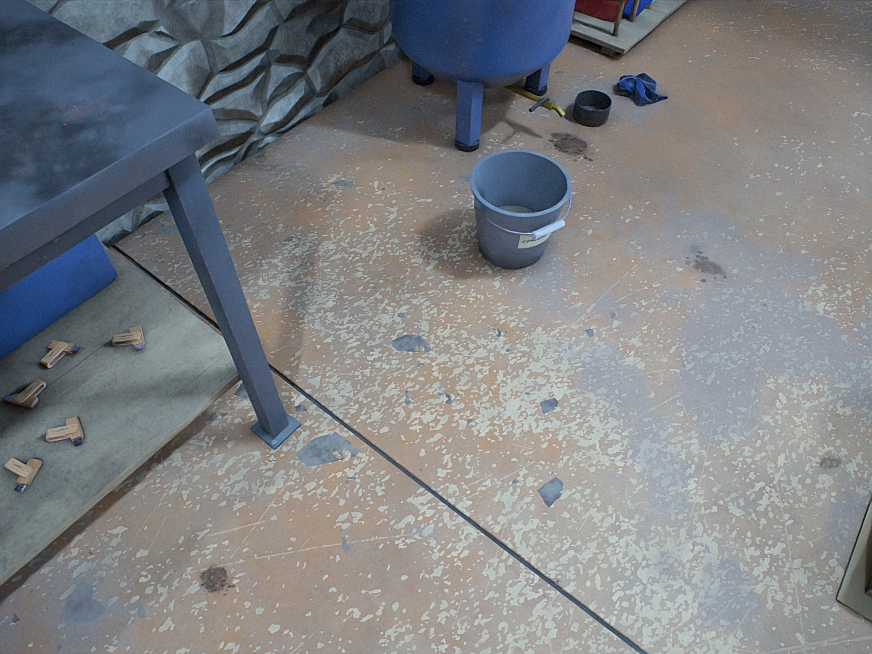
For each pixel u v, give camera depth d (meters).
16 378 1.122
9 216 0.593
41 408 1.087
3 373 1.129
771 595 1.084
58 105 0.699
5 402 1.093
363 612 1.064
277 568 1.106
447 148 1.804
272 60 1.668
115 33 1.310
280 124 1.807
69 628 1.045
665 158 1.785
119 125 0.678
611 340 1.405
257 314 1.441
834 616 1.064
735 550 1.130
